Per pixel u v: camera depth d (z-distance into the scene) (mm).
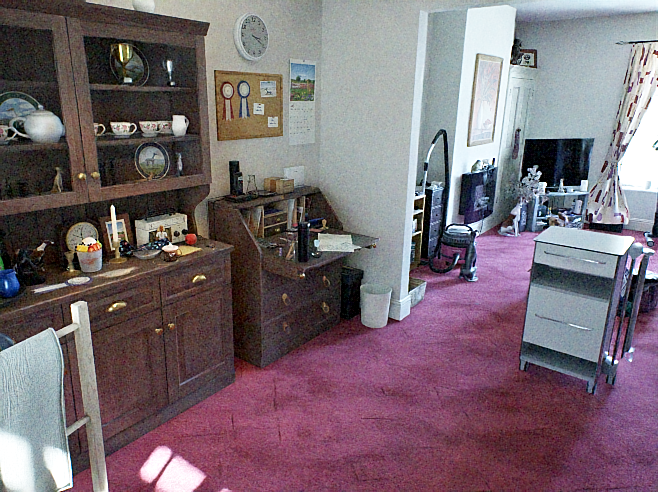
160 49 2646
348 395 2869
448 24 4953
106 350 2259
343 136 3799
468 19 4865
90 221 2412
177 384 2626
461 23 4875
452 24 4929
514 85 6266
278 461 2350
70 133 2079
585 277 3093
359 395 2871
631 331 2848
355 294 3826
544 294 2953
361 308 3741
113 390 2325
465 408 2775
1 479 998
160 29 2315
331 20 3648
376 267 3870
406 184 3555
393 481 2244
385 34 3412
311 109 3780
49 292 2066
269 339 3134
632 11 6016
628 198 6583
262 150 3448
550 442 2524
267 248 3069
